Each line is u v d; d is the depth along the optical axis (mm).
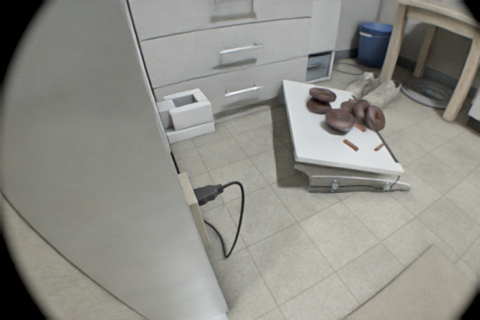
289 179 724
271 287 483
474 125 901
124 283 236
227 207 649
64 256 187
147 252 222
